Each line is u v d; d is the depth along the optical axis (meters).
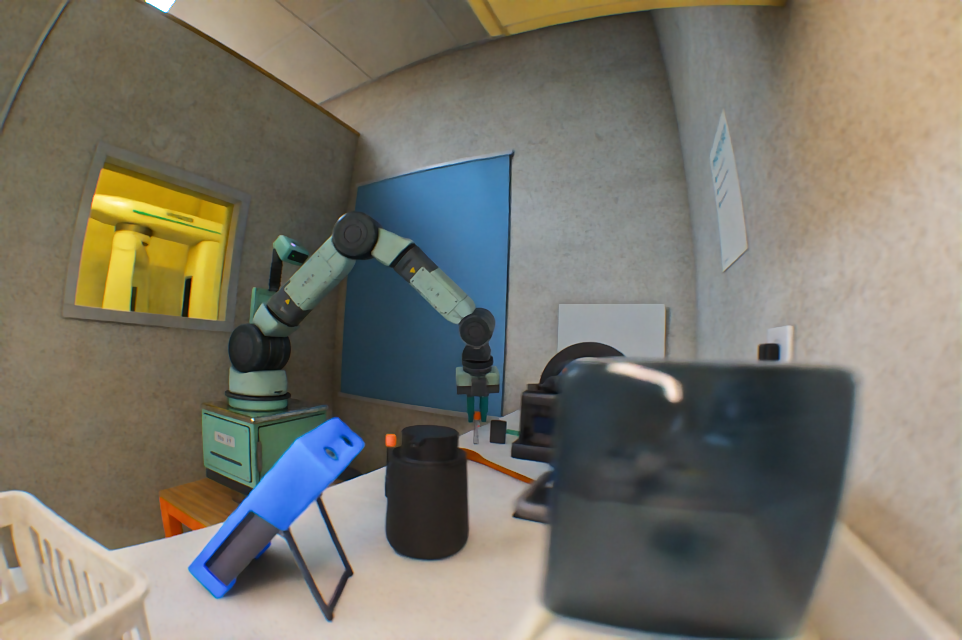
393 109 1.816
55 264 0.669
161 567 0.224
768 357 0.378
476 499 0.511
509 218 1.449
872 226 0.179
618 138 1.275
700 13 0.531
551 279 1.350
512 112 1.491
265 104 1.341
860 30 0.123
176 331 1.070
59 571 0.110
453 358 1.484
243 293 1.332
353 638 0.208
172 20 0.857
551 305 1.340
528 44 1.489
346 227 0.719
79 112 0.655
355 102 1.973
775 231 0.399
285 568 0.285
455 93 1.642
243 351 0.733
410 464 0.349
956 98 0.063
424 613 0.250
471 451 0.736
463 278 1.500
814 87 0.223
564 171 1.363
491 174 1.491
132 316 0.912
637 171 1.235
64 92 0.585
